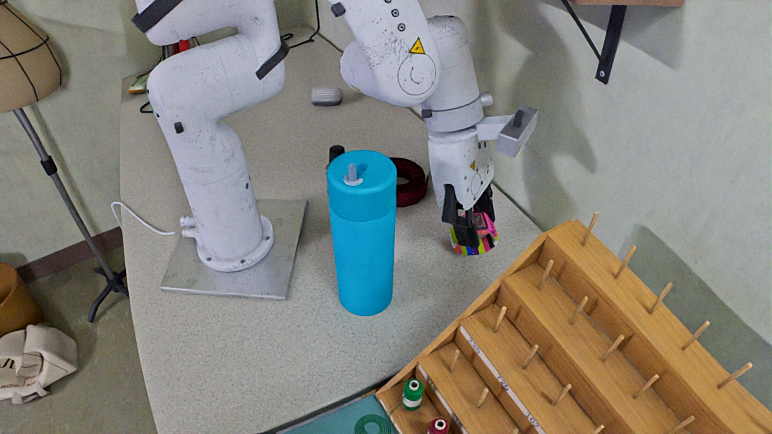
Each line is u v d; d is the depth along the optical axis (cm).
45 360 110.7
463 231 60.1
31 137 94.6
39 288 144.2
